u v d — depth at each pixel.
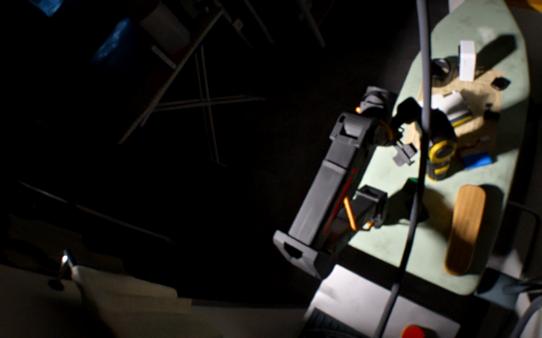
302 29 2.434
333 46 2.431
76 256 1.460
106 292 0.412
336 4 2.671
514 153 0.682
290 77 2.497
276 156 2.206
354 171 0.500
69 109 3.418
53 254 1.297
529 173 1.322
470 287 0.616
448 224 0.701
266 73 2.605
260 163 2.247
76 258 1.429
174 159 2.753
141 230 1.944
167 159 2.806
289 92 2.425
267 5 3.219
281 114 2.360
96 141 3.831
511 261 1.110
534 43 1.068
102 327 0.338
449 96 0.795
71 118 3.478
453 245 0.635
